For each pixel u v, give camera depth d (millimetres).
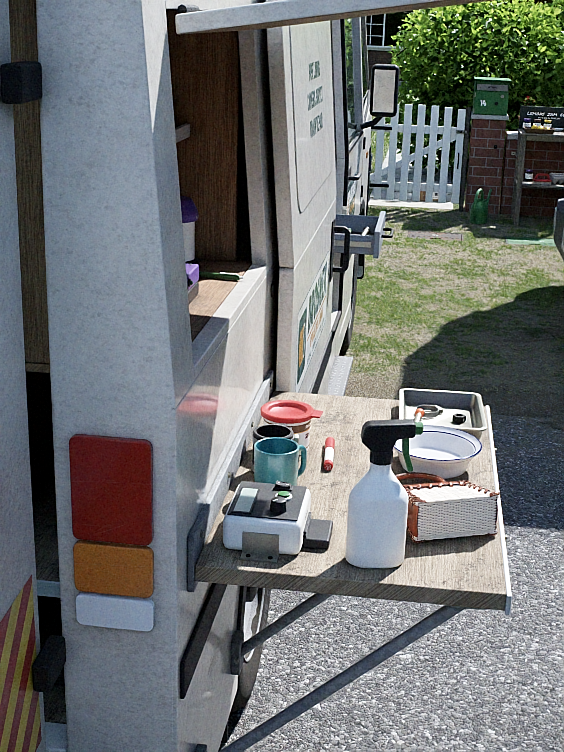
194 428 1693
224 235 2369
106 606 1658
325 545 1764
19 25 1508
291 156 2378
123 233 1478
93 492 1598
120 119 1429
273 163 2351
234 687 2316
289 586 1695
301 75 2524
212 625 1985
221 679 2133
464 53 11395
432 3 1540
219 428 1913
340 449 2179
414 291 7008
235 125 2290
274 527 1729
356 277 5929
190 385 1641
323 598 2170
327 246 3195
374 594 1679
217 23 1502
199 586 1829
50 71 1421
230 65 2252
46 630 2111
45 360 1665
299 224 2506
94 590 1652
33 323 1648
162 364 1531
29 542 1588
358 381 5290
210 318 1941
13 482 1501
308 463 2107
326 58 3076
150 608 1648
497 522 1883
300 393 2492
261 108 2297
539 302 6862
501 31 12455
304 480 2030
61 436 1589
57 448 1596
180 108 2295
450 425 2316
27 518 1572
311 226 2735
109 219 1474
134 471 1578
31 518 1591
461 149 9833
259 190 2313
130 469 1578
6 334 1438
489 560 1750
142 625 1660
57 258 1503
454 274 7529
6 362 1444
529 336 6131
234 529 1739
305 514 1779
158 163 1460
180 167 2335
